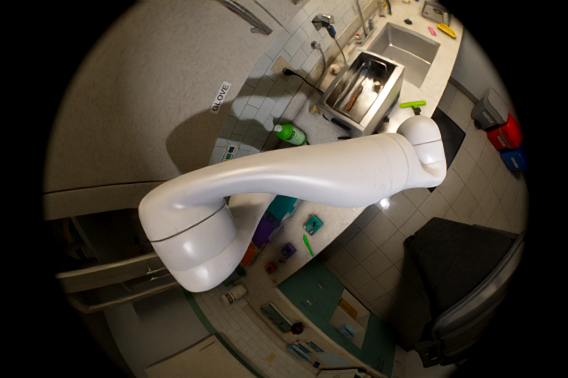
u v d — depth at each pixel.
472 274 0.187
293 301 1.023
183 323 0.741
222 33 0.102
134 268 0.242
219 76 0.157
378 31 0.359
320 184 0.099
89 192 0.082
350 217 0.657
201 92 0.158
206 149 0.242
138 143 0.132
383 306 1.238
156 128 0.143
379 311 1.262
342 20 0.347
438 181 0.112
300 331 0.791
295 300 1.040
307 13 0.275
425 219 1.003
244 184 0.095
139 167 0.154
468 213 0.663
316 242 0.773
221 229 0.111
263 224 0.840
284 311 0.982
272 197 0.270
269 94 0.558
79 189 0.062
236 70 0.166
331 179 0.098
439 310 0.231
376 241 1.330
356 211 0.638
